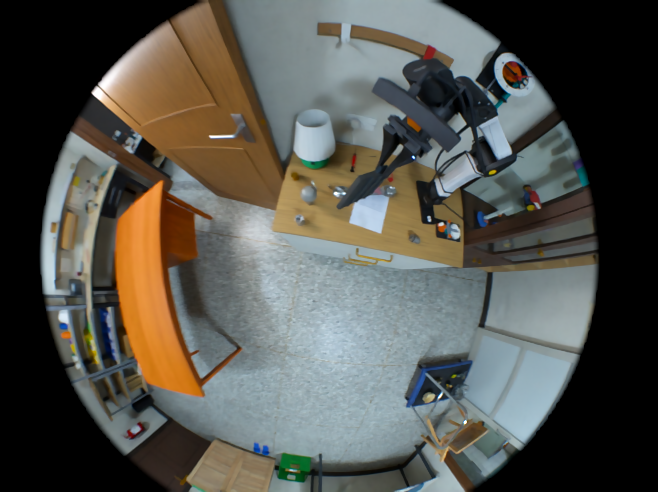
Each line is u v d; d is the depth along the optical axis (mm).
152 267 655
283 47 225
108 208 671
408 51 175
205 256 1395
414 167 655
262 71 316
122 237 680
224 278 1374
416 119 138
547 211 161
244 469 751
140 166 909
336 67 299
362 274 1366
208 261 1390
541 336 400
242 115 371
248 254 1392
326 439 1184
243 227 1415
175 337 618
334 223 631
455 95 111
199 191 1463
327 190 644
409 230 626
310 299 1352
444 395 1060
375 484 727
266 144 519
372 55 228
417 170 653
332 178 649
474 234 556
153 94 189
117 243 677
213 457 748
